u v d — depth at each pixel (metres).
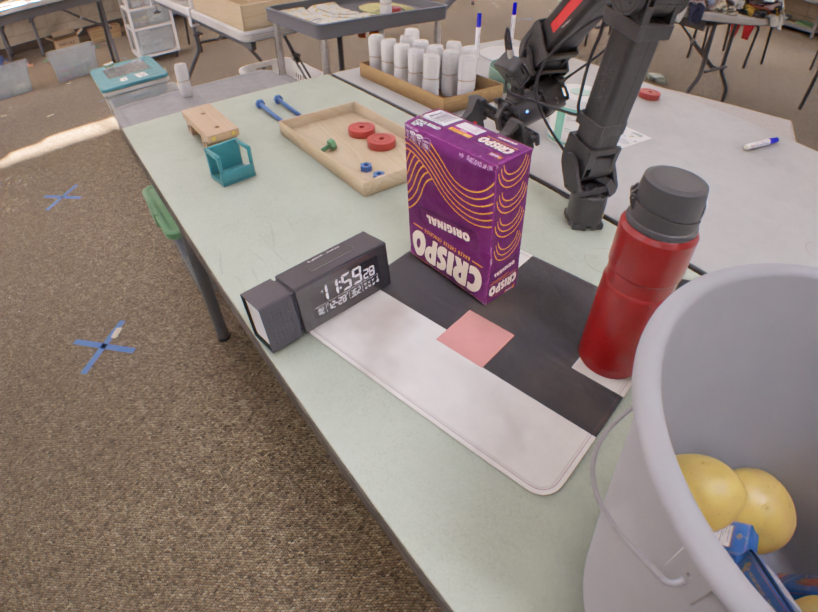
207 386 1.493
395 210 0.848
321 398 0.558
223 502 1.217
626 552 0.269
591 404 0.548
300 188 0.907
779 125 1.901
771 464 0.401
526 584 0.409
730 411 0.390
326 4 1.822
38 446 1.313
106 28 3.782
